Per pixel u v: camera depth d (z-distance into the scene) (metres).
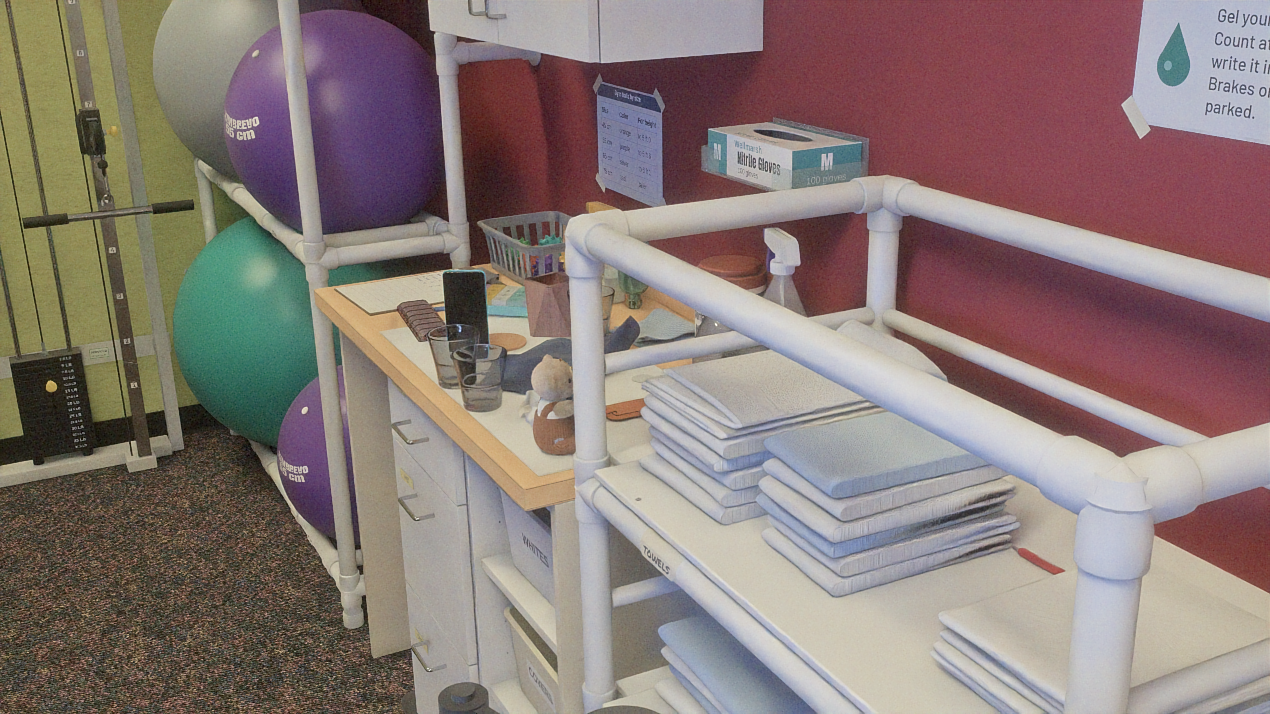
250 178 2.982
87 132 3.744
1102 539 0.860
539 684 2.110
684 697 1.770
